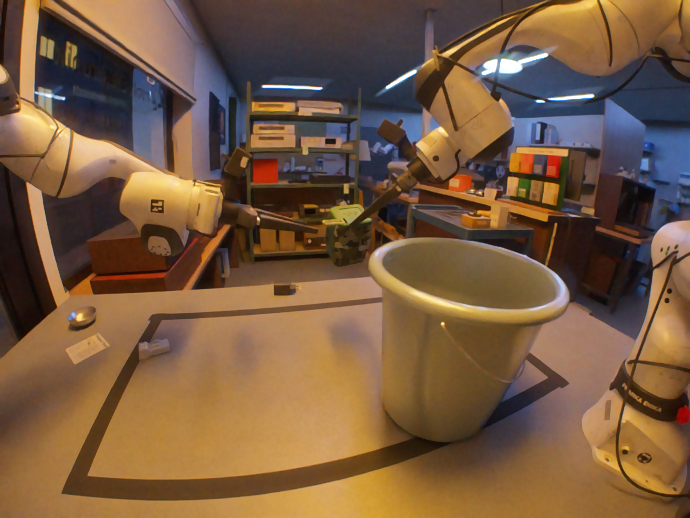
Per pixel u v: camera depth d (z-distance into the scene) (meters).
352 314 0.741
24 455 0.204
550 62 2.457
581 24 0.209
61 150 0.267
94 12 0.631
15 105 0.181
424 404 0.335
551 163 1.207
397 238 3.187
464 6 1.796
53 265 0.663
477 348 0.273
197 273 1.226
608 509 0.198
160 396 0.405
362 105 6.244
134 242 0.817
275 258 3.178
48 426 0.268
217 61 3.006
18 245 0.502
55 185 0.278
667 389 0.219
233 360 0.531
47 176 0.262
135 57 1.035
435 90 0.345
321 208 2.977
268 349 0.578
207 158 2.989
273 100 5.694
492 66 1.734
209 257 1.480
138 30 1.009
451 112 0.350
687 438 0.196
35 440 0.235
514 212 1.438
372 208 0.489
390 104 6.329
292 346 0.595
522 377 0.491
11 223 0.473
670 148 2.764
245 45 2.828
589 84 2.681
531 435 0.353
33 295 0.556
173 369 0.478
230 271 2.746
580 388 0.434
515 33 0.267
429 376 0.314
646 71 1.744
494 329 0.260
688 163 2.504
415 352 0.318
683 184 2.552
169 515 0.219
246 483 0.287
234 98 4.138
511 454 0.326
